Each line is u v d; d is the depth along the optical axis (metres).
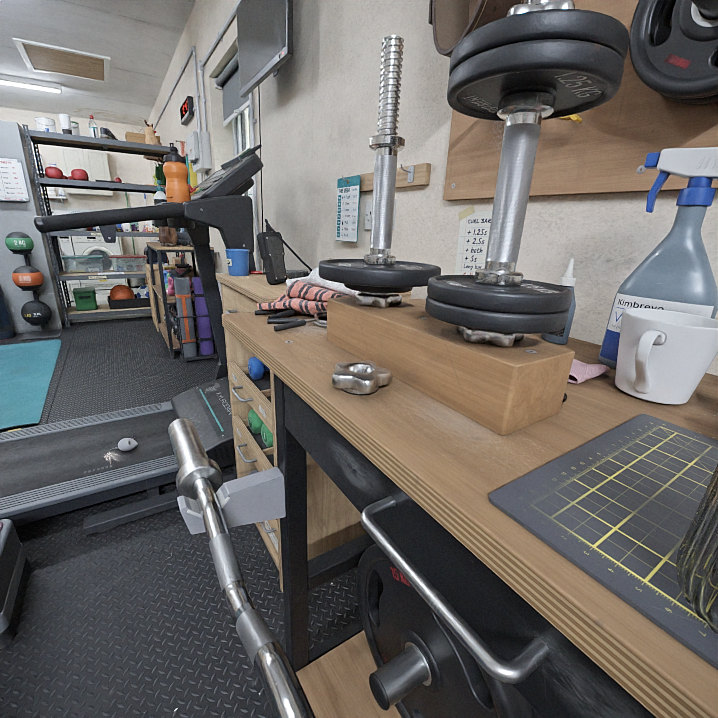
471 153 0.788
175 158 1.121
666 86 0.444
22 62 3.444
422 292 1.010
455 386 0.348
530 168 0.301
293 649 0.746
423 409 0.354
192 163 2.862
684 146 0.495
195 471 0.571
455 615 0.231
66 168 5.201
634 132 0.540
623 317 0.400
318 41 1.251
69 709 0.780
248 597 0.434
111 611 0.995
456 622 0.228
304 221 1.547
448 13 0.693
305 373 0.429
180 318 2.749
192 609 1.015
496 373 0.306
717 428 0.339
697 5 0.385
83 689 0.818
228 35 1.992
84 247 5.392
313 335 0.584
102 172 5.438
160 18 2.667
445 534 0.280
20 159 3.034
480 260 0.832
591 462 0.274
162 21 2.708
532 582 0.188
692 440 0.310
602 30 0.228
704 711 0.130
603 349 0.497
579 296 0.664
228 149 2.622
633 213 0.573
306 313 0.687
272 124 1.674
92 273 3.733
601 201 0.609
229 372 1.211
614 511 0.224
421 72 0.891
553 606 0.180
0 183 3.006
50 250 3.384
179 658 0.894
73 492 1.226
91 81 3.919
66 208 5.559
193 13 2.525
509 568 0.200
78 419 1.678
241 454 1.100
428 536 0.298
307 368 0.445
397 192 1.033
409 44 0.909
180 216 1.103
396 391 0.391
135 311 3.930
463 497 0.237
